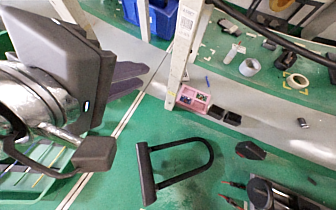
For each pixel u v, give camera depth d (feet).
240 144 1.583
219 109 1.898
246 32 3.061
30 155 1.312
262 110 2.150
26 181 1.236
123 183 1.339
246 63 2.503
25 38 0.328
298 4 7.550
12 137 0.307
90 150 0.305
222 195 1.458
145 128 1.628
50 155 1.331
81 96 0.417
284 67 2.613
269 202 1.222
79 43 0.359
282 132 2.027
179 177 1.304
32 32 0.314
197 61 2.364
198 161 1.579
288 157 1.852
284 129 2.059
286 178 1.715
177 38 0.817
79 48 0.343
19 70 0.336
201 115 1.882
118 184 1.328
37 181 1.191
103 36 2.156
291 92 2.453
